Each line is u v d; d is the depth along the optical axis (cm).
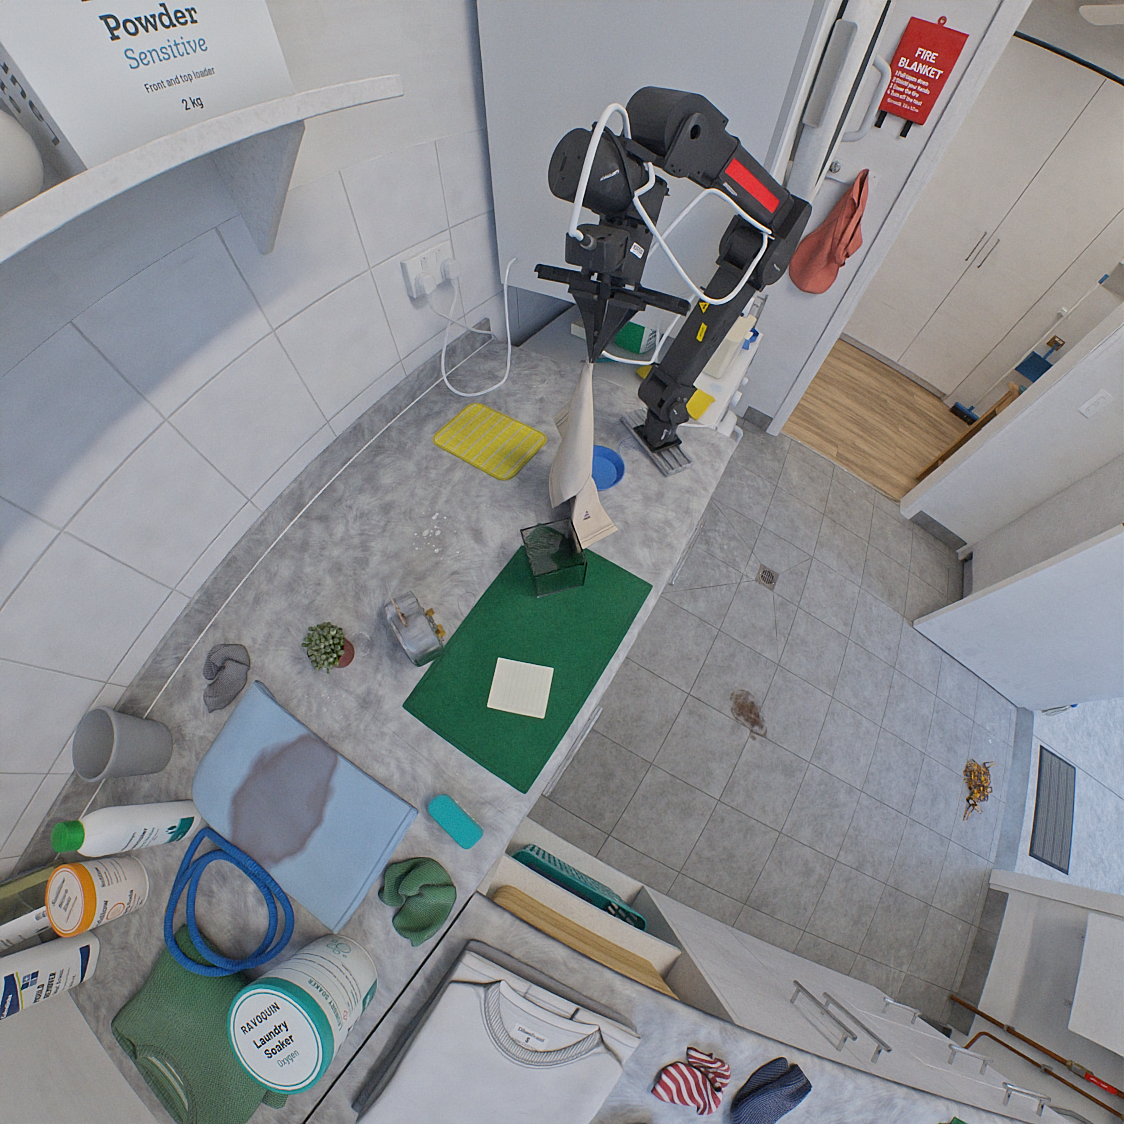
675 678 142.3
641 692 140.1
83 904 26.4
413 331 66.5
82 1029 24.0
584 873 102.4
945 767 122.4
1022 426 104.0
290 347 47.1
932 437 209.7
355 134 33.8
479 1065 28.7
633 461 70.3
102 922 28.3
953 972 85.1
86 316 22.7
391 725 50.6
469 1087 27.3
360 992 30.8
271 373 46.7
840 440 199.5
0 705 26.3
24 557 25.9
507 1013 32.1
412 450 71.1
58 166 11.7
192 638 53.0
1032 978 63.1
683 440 73.1
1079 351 75.5
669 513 65.7
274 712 48.0
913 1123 22.9
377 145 37.1
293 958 30.1
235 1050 20.5
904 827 113.6
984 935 87.1
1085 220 93.8
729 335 79.0
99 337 24.8
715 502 175.9
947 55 43.4
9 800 28.4
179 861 39.0
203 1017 27.0
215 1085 23.6
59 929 24.3
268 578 59.5
